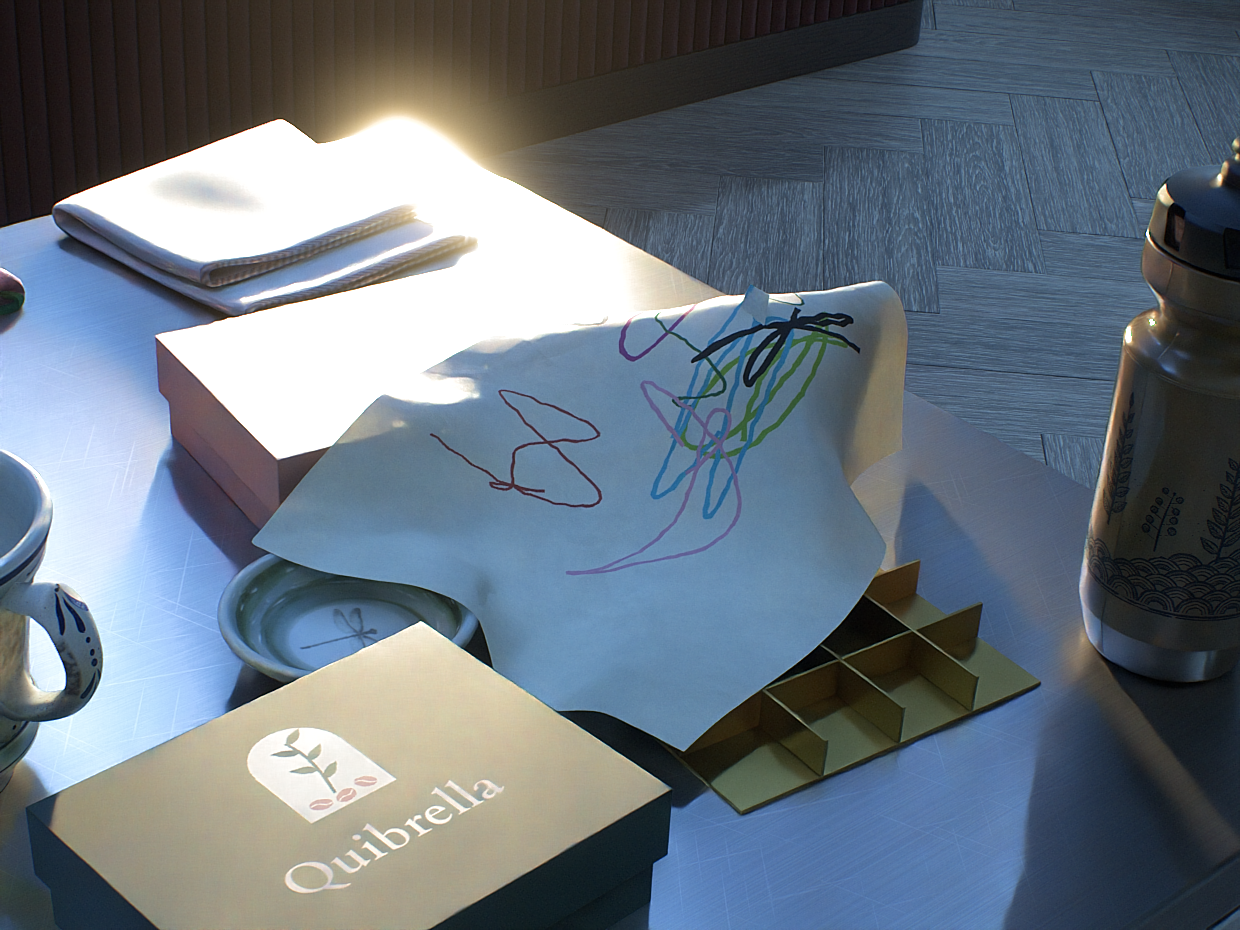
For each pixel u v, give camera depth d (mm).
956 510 927
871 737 783
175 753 681
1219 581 791
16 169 3018
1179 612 798
